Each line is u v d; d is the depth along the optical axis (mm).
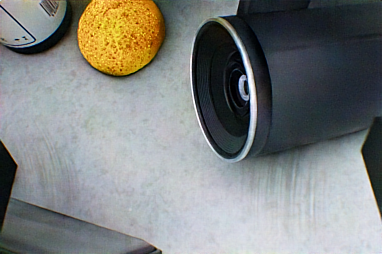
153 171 244
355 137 235
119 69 250
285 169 234
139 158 247
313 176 231
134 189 241
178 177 240
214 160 241
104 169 248
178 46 270
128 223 235
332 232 220
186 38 271
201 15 275
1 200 68
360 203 223
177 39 272
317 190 228
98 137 255
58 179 249
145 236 232
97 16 242
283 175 233
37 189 249
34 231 139
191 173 240
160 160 245
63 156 254
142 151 249
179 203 235
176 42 271
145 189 241
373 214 220
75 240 146
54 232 149
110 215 238
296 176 232
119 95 263
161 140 249
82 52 258
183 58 266
